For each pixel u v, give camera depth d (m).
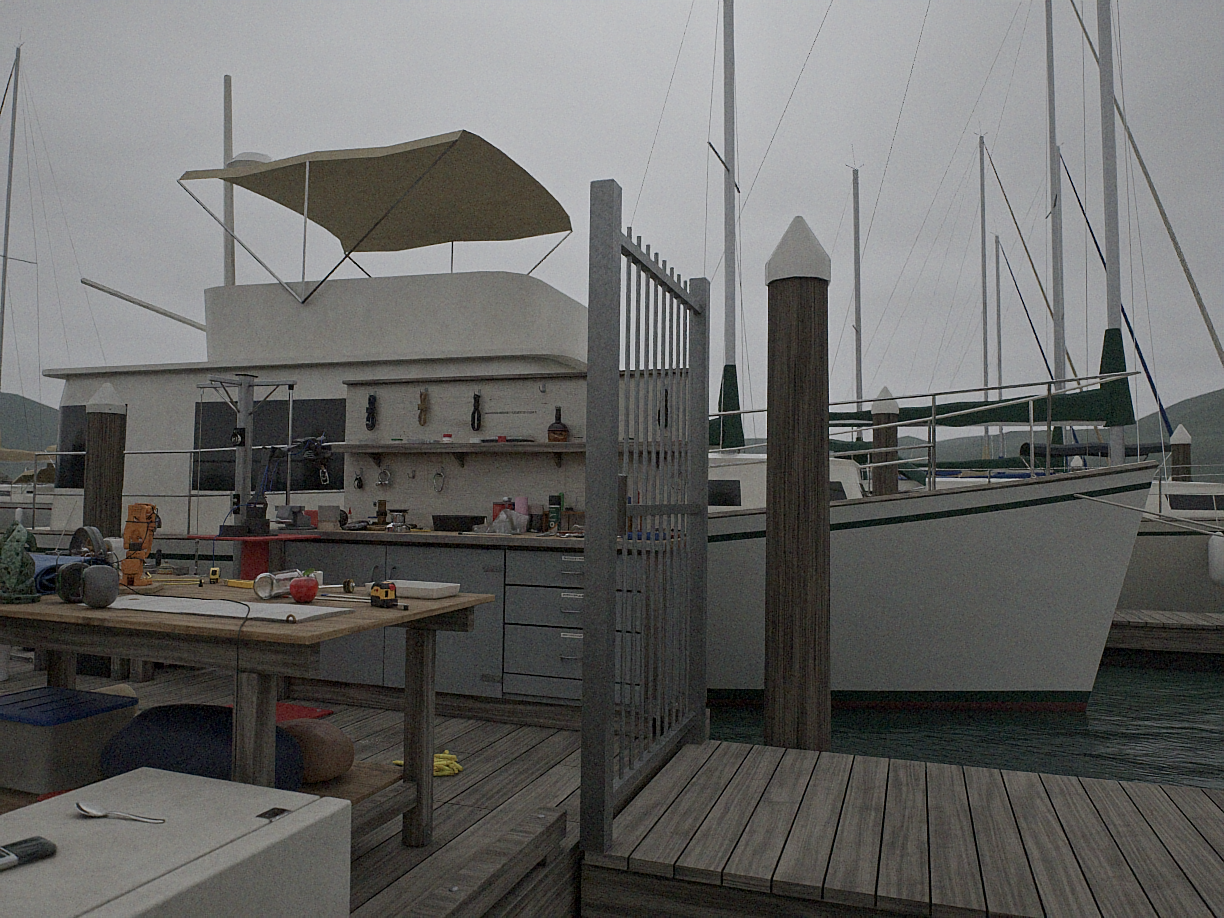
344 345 7.270
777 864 2.606
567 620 4.009
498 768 3.455
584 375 4.675
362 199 8.846
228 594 2.612
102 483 6.044
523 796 3.132
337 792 2.502
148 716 2.323
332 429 7.031
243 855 1.510
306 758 2.523
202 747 2.222
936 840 2.762
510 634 4.101
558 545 3.987
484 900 2.160
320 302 7.322
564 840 2.735
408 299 7.124
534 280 7.141
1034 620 6.216
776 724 3.856
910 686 6.286
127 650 2.133
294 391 7.167
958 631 6.159
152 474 7.567
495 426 4.876
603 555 2.676
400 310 7.142
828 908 2.434
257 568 4.103
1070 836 2.796
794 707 3.808
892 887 2.420
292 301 7.388
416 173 8.102
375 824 2.454
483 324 6.974
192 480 7.431
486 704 4.193
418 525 5.013
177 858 1.487
